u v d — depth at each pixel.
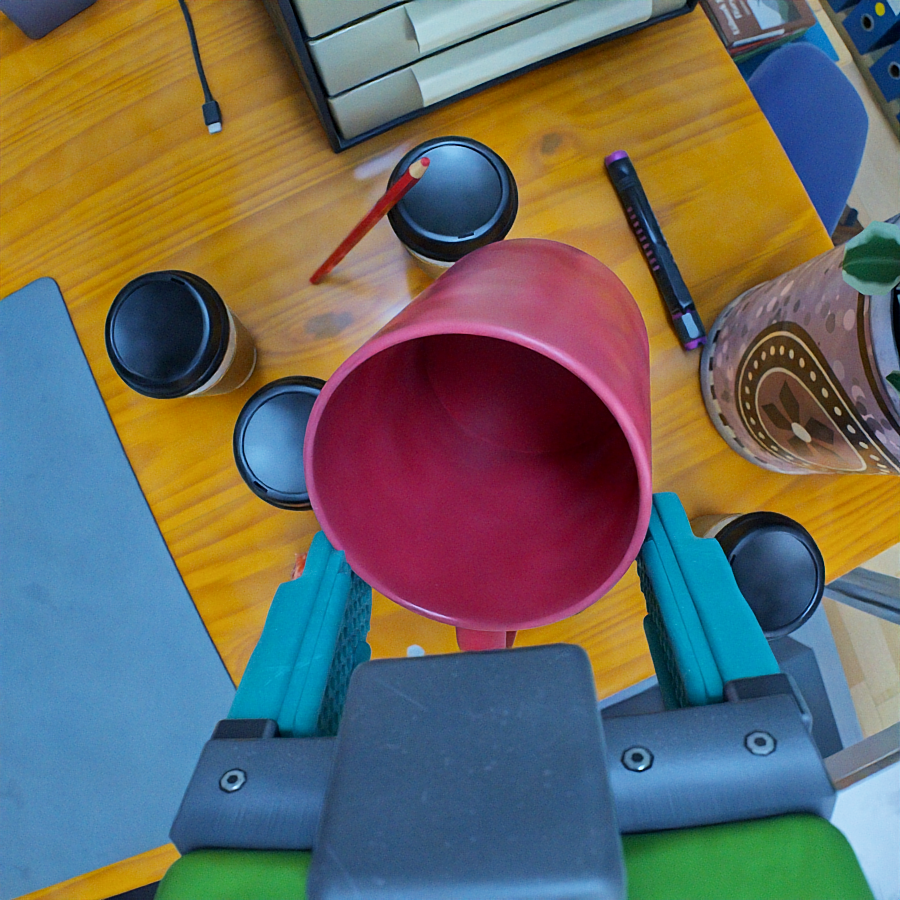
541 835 0.064
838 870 0.072
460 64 0.380
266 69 0.441
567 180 0.438
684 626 0.130
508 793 0.069
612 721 0.101
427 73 0.379
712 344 0.418
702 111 0.439
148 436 0.433
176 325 0.329
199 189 0.438
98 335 0.435
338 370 0.151
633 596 0.429
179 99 0.440
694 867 0.077
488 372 0.244
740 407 0.382
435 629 0.429
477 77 0.389
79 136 0.440
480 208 0.329
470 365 0.245
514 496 0.228
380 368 0.201
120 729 0.424
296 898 0.081
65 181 0.439
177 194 0.438
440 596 0.181
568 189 0.437
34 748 0.424
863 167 1.197
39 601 0.427
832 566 0.429
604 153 0.438
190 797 0.098
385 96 0.398
